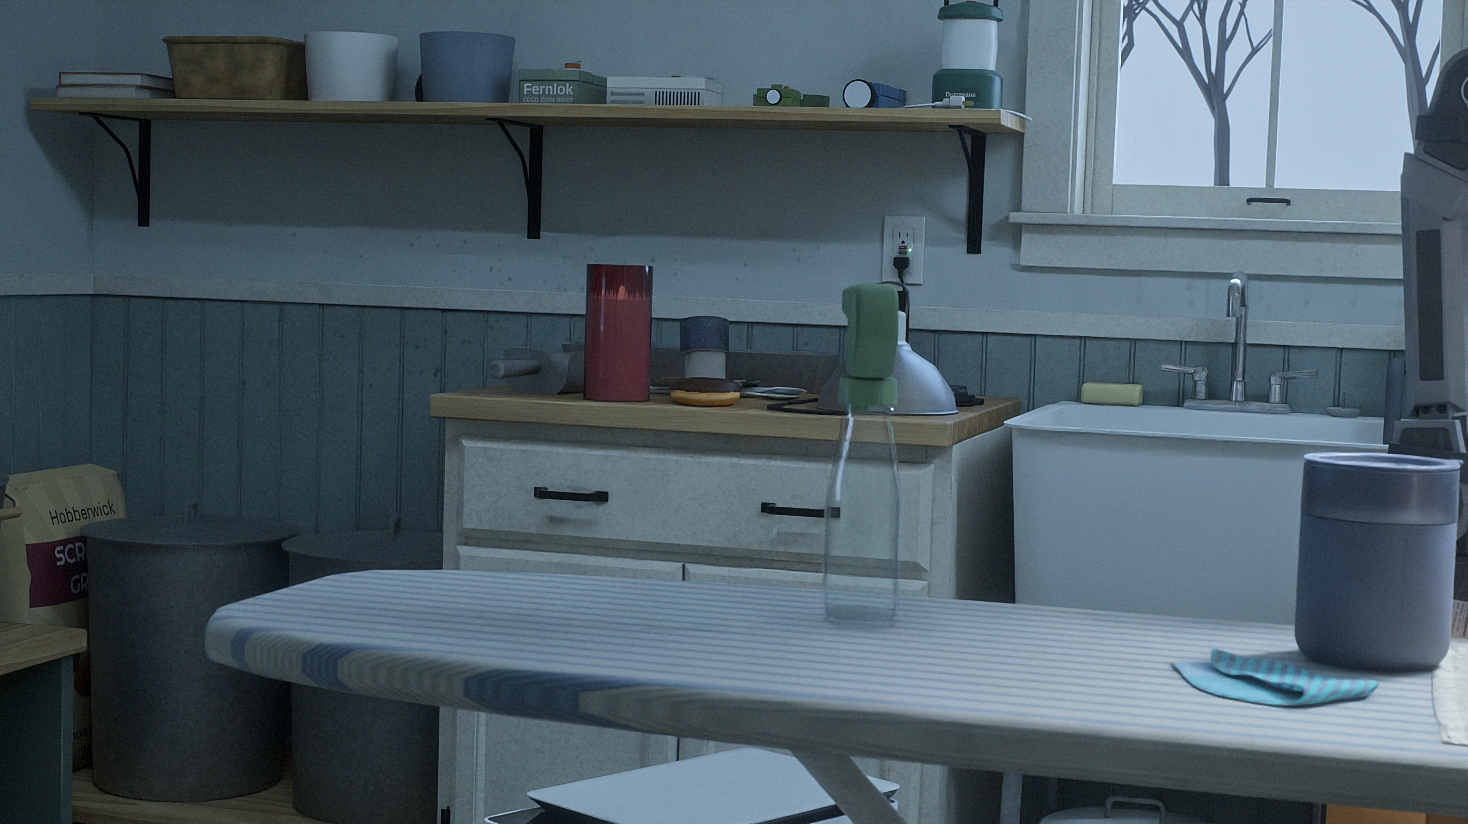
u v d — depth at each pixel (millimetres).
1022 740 1079
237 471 4033
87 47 4033
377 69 3716
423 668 1195
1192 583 2970
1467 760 1024
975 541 3259
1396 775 1028
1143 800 3140
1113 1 3625
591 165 3790
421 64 3685
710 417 3106
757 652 1235
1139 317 3527
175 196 4030
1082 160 3609
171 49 3759
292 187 3959
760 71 3691
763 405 3228
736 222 3720
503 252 3847
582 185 3797
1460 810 1023
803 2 3661
